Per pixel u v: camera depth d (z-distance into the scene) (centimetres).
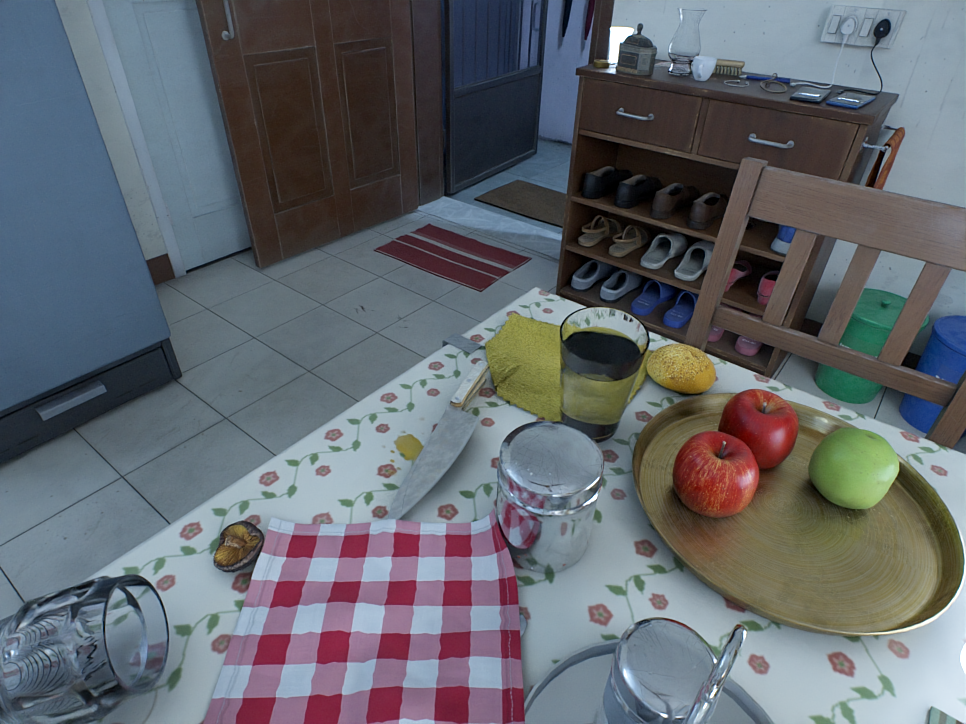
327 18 223.5
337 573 46.8
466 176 326.1
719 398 63.4
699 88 162.5
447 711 37.7
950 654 42.9
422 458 54.7
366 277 244.8
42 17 123.6
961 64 152.7
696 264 203.3
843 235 89.7
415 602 44.9
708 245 205.5
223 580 46.2
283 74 219.4
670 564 48.4
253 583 45.7
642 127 178.6
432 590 45.8
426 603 44.9
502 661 40.8
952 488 56.0
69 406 158.4
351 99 246.1
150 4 198.8
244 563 45.7
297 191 244.1
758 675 41.3
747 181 94.4
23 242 136.3
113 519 143.1
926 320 169.5
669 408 61.2
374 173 271.3
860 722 39.0
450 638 42.6
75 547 136.4
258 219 235.2
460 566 47.6
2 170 128.2
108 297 156.0
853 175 158.3
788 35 172.8
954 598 44.2
